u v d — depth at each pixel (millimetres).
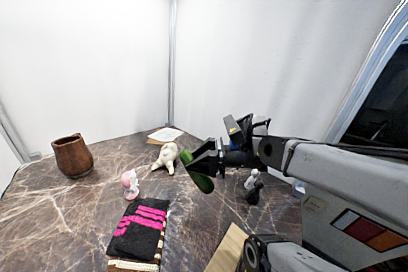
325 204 700
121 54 672
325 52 344
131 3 609
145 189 447
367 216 556
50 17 425
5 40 364
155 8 707
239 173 573
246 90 580
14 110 443
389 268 651
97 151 654
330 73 350
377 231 527
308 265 116
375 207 68
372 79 264
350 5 274
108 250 257
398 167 68
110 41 612
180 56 862
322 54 350
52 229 285
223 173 258
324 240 740
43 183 416
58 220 309
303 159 128
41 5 394
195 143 845
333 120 361
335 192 95
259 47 489
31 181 415
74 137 469
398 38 221
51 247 250
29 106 476
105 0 529
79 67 561
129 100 809
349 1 273
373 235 540
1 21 343
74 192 400
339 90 343
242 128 283
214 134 806
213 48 651
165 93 1011
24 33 393
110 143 751
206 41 675
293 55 411
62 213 328
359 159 85
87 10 498
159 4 714
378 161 82
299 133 459
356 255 615
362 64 284
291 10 375
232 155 261
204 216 367
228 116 292
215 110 755
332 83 353
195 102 870
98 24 548
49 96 517
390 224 496
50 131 563
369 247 566
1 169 372
